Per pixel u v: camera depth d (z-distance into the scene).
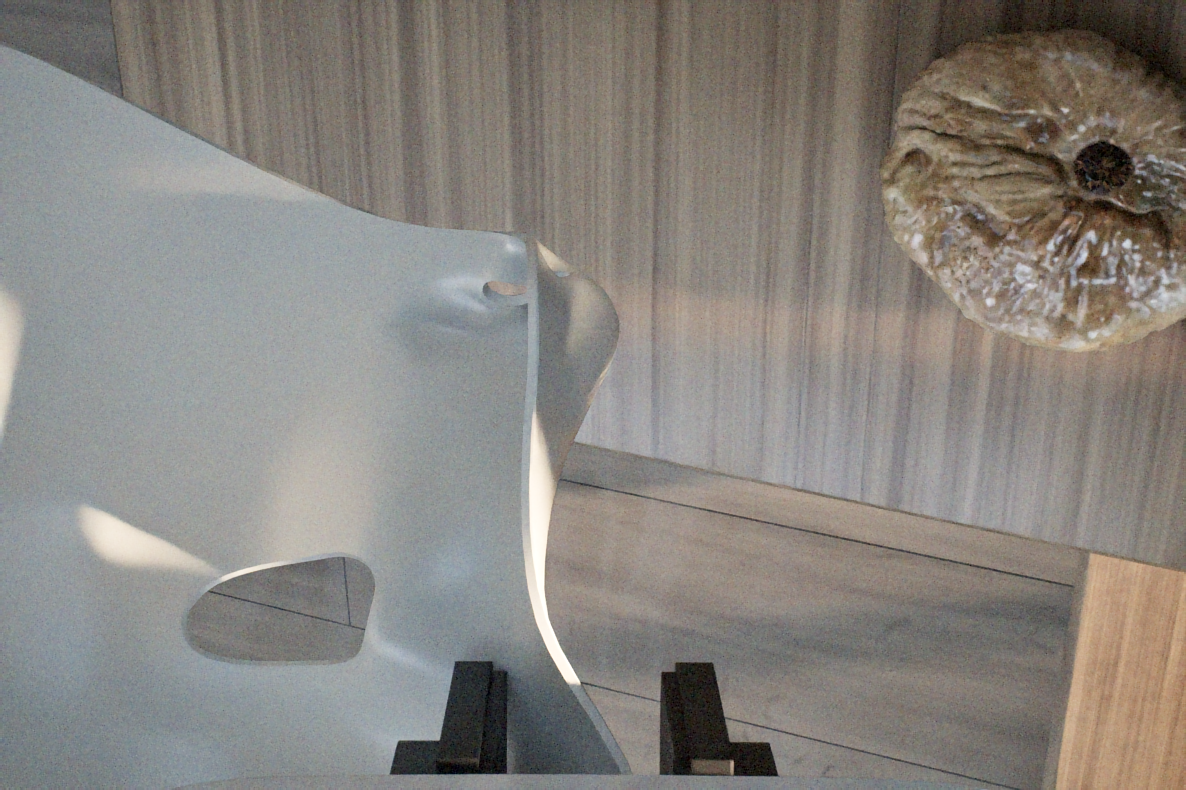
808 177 0.340
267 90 0.374
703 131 0.343
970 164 0.312
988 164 0.311
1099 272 0.311
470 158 0.364
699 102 0.341
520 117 0.356
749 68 0.334
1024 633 1.286
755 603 1.359
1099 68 0.300
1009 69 0.305
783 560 1.332
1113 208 0.309
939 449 0.357
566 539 1.395
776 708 1.398
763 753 0.257
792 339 0.357
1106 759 0.744
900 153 0.318
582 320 0.269
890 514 1.281
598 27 0.341
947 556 1.280
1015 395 0.345
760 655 1.380
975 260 0.320
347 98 0.368
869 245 0.342
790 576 1.336
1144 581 0.700
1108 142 0.304
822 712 1.384
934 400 0.352
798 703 1.388
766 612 1.359
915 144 0.316
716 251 0.354
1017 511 0.357
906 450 0.359
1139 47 0.307
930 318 0.344
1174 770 0.735
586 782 0.194
